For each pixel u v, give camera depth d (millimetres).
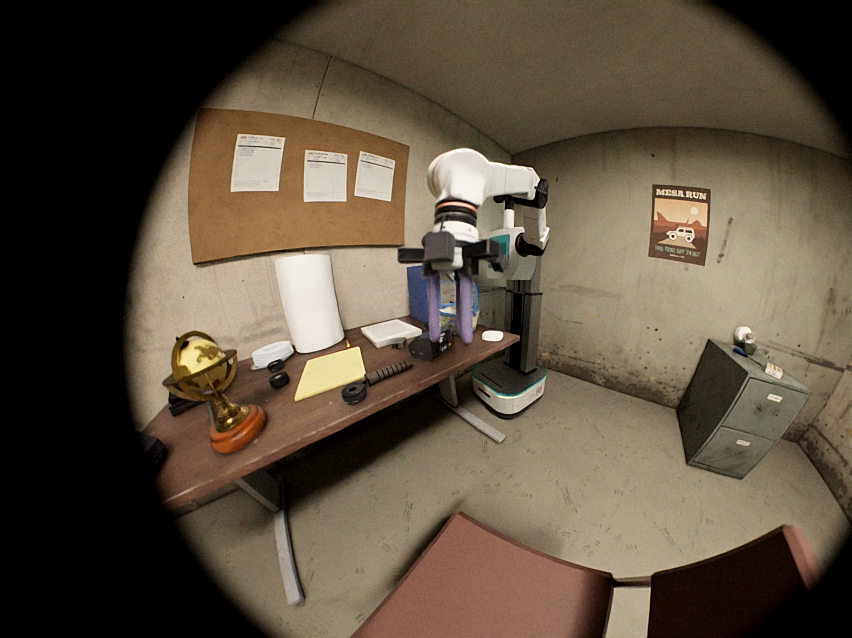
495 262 280
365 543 358
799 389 291
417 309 939
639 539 431
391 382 407
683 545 338
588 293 1476
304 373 356
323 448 702
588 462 874
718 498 461
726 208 643
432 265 214
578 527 538
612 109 660
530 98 685
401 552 376
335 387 344
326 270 503
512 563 214
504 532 530
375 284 891
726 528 308
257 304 385
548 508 637
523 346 1282
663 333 1184
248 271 320
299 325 440
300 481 462
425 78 450
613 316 1401
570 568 199
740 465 498
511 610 127
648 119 641
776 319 591
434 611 108
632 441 981
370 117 461
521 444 1014
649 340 1265
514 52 344
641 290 1211
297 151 289
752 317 718
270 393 250
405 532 459
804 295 406
